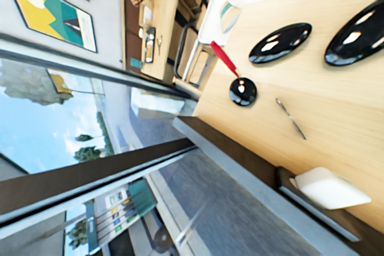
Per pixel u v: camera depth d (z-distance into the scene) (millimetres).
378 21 97
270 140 205
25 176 103
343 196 108
